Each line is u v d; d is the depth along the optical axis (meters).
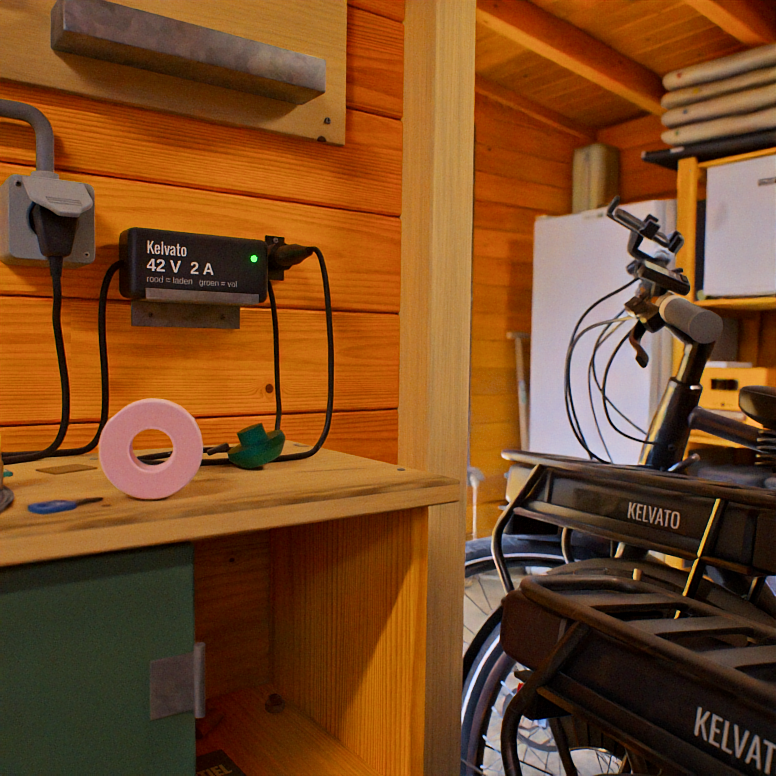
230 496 0.533
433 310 0.912
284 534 0.827
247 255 0.777
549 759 1.814
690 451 2.863
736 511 0.846
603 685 0.611
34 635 0.442
